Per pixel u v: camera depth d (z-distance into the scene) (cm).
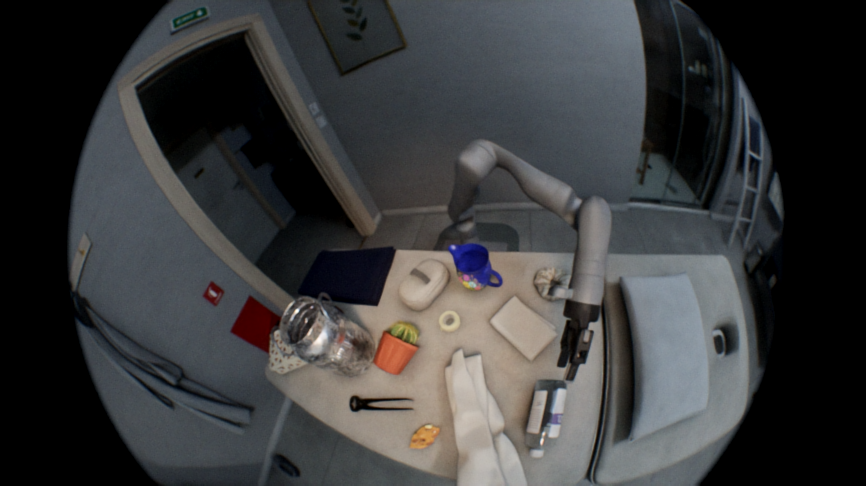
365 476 73.5
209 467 34.5
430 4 68.4
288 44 91.9
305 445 90.1
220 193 201.6
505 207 168.8
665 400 19.0
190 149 146.2
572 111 95.6
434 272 64.4
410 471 73.1
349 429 46.0
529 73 88.3
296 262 222.3
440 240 129.7
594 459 24.2
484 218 173.7
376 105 129.9
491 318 54.9
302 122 123.7
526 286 59.3
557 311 51.2
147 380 23.6
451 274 70.8
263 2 52.3
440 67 100.6
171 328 51.2
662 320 30.2
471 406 37.2
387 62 103.4
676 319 27.7
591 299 31.7
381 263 81.1
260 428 84.4
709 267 31.5
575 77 78.8
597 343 42.0
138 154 28.5
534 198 43.2
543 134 114.7
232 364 81.4
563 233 139.0
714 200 70.7
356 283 78.8
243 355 89.5
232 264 88.9
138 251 36.8
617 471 17.4
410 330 54.4
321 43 93.8
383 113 134.0
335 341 46.3
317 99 131.6
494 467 26.6
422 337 59.5
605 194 127.0
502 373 46.2
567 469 24.5
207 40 36.4
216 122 167.3
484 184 159.5
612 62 60.0
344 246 209.5
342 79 116.5
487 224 126.2
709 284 29.0
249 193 244.3
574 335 32.5
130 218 31.1
